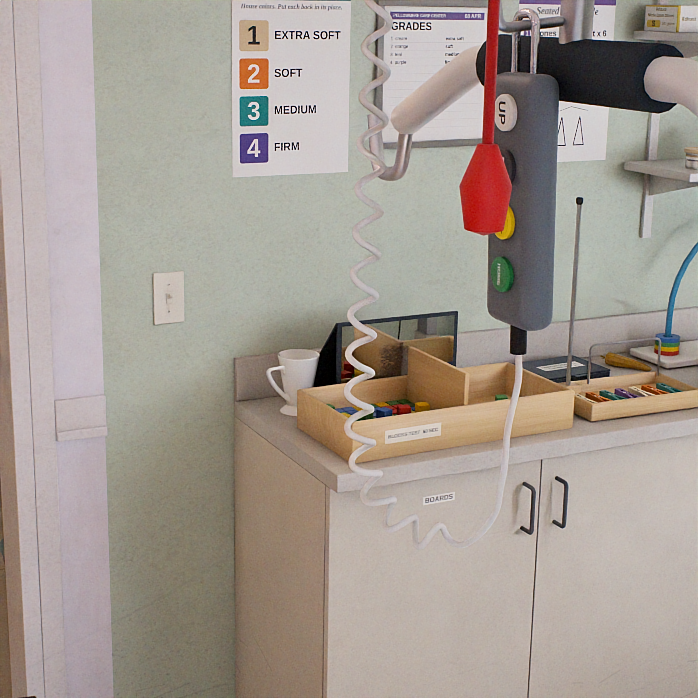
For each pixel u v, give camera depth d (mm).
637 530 2957
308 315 3023
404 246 3093
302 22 2844
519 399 2744
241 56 2800
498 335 3250
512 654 2878
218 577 3081
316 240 2986
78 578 2921
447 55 3017
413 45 2972
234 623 3130
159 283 2836
